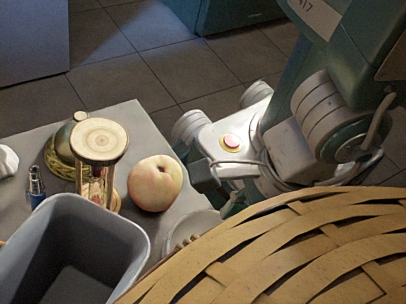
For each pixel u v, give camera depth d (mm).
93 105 1466
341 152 364
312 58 685
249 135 880
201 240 169
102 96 1501
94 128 531
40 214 471
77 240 528
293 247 159
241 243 167
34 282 498
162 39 1769
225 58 1779
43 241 484
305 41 696
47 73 1473
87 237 514
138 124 763
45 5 1282
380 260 157
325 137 356
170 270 157
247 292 139
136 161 712
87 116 630
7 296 453
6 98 1405
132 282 442
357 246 157
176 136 973
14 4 1225
